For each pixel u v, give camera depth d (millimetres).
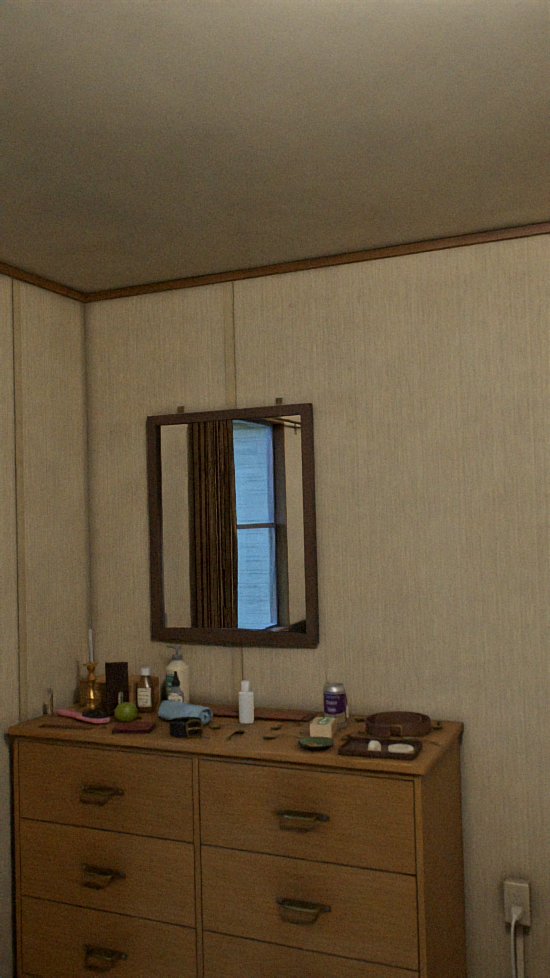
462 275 2583
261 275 2836
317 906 2227
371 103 1729
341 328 2736
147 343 3027
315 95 1689
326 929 2218
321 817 2227
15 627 2741
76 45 1489
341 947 2201
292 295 2806
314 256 2742
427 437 2618
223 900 2339
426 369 2623
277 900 2273
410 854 2133
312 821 2239
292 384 2801
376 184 2155
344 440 2726
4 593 2700
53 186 2113
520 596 2500
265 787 2294
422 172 2087
